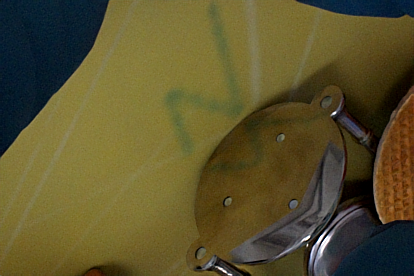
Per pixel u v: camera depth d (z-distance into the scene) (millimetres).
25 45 66
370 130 447
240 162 445
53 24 69
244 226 428
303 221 412
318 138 426
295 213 416
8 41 65
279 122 443
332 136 422
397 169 455
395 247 92
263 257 415
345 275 93
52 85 71
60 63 71
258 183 434
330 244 461
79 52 74
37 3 68
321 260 463
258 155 441
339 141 419
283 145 436
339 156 416
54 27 69
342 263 95
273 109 448
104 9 77
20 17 67
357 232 465
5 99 65
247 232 426
